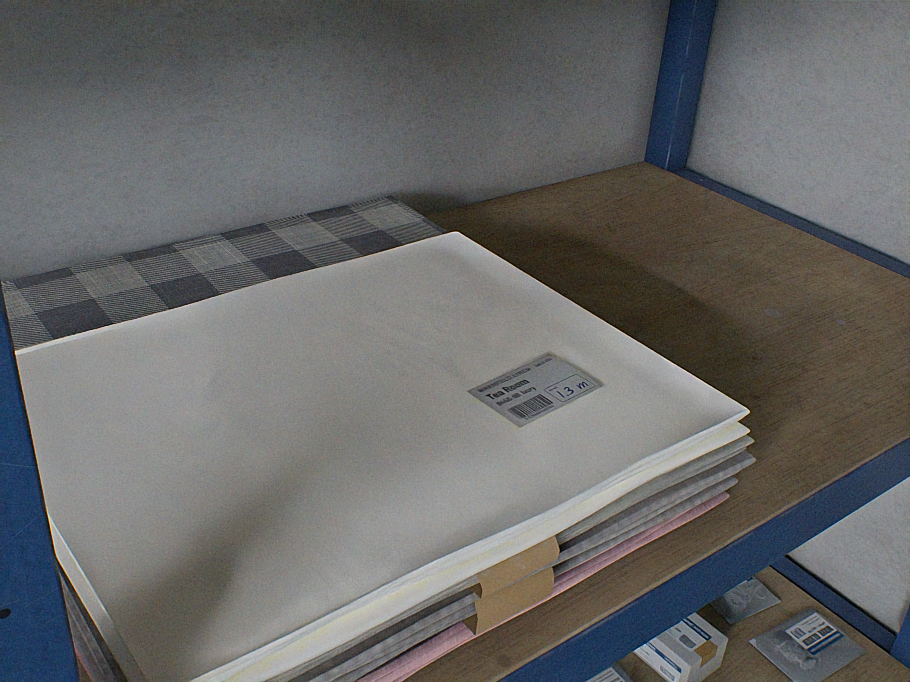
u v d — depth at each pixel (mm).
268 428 537
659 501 552
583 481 515
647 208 1014
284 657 420
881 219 966
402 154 925
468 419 560
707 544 585
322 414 552
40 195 734
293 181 864
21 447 270
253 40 782
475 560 477
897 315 848
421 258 726
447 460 524
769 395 728
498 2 914
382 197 880
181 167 793
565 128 1042
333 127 865
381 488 501
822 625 1049
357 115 874
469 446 537
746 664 1022
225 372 582
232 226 847
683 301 845
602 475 520
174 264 749
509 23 933
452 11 887
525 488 508
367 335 630
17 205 727
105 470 499
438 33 888
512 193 1037
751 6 1018
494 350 624
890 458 689
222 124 798
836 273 911
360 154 895
